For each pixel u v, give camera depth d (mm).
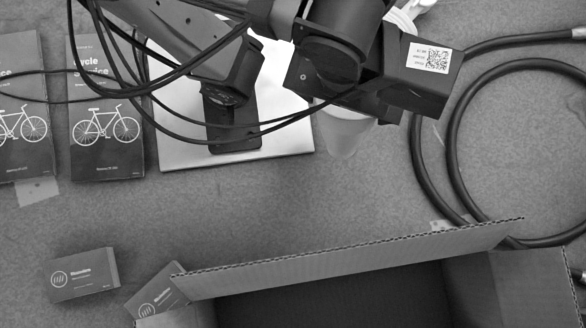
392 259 646
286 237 904
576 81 937
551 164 920
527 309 641
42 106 913
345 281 891
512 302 661
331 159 919
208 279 596
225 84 762
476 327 776
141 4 624
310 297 888
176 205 909
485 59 941
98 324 886
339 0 491
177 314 645
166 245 901
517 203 912
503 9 952
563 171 918
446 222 908
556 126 927
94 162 902
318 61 537
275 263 581
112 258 884
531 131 926
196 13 691
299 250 901
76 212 907
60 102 918
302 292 889
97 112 912
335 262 617
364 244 578
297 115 570
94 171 900
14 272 895
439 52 551
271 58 930
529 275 632
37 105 913
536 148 923
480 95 933
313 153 920
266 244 902
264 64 928
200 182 914
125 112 912
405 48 555
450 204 911
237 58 759
